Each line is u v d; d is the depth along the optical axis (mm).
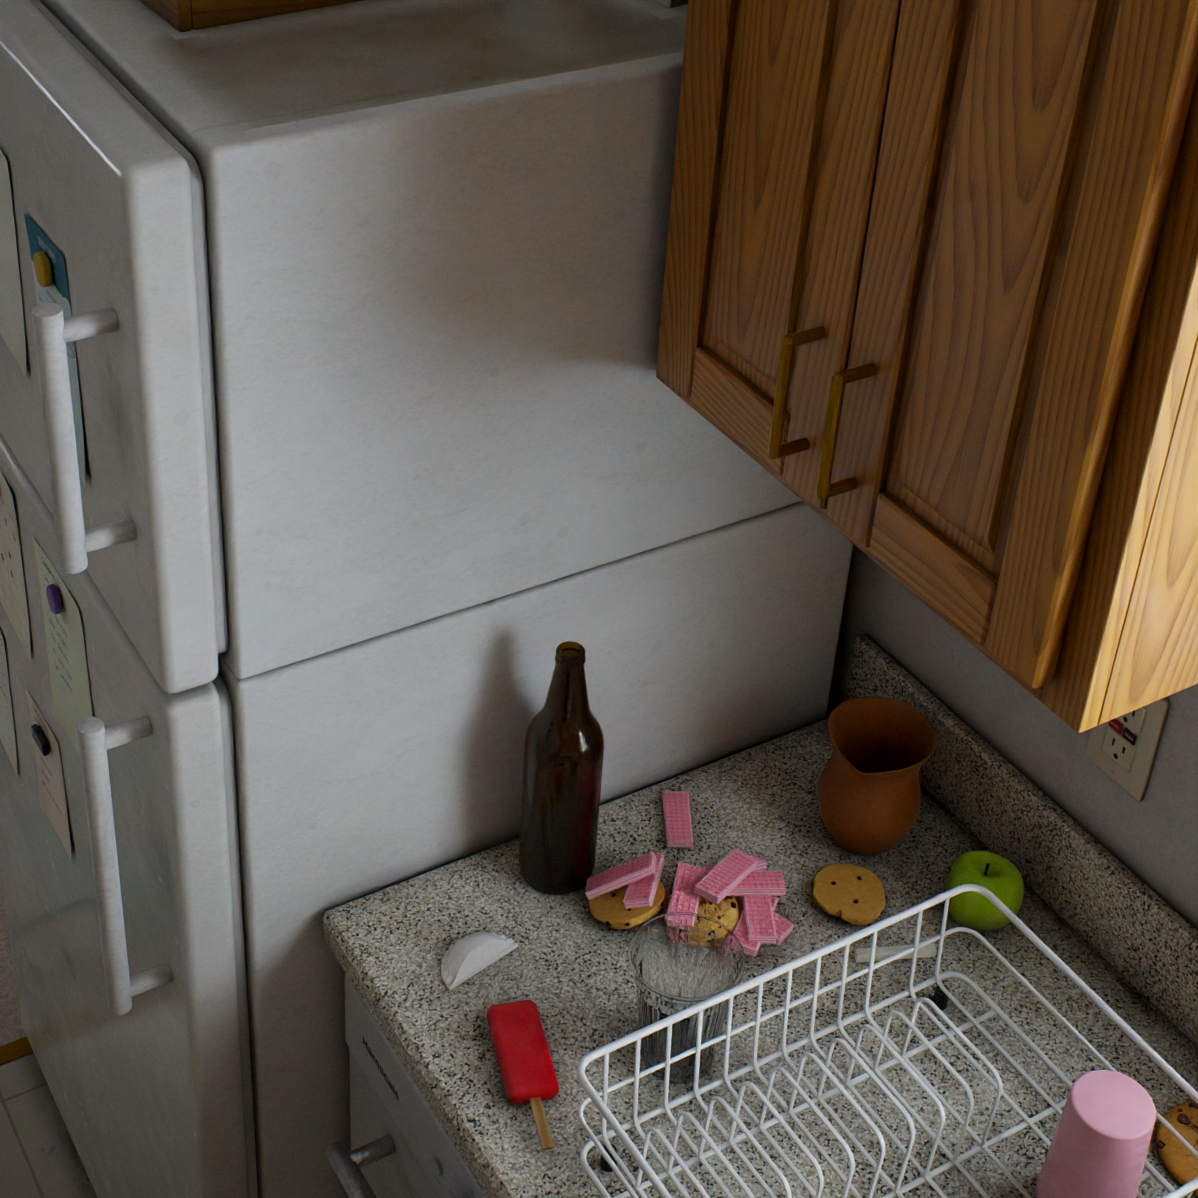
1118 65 1092
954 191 1242
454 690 1743
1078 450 1196
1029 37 1151
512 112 1467
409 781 1771
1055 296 1193
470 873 1832
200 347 1438
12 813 2359
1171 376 1146
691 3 1446
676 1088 1632
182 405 1441
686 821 1893
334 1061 1913
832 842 1889
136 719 1629
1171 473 1197
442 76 1483
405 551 1629
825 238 1370
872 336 1350
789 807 1928
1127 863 1744
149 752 1659
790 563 1904
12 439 1842
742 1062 1658
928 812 1932
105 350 1472
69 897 2157
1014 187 1193
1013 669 1302
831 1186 1557
